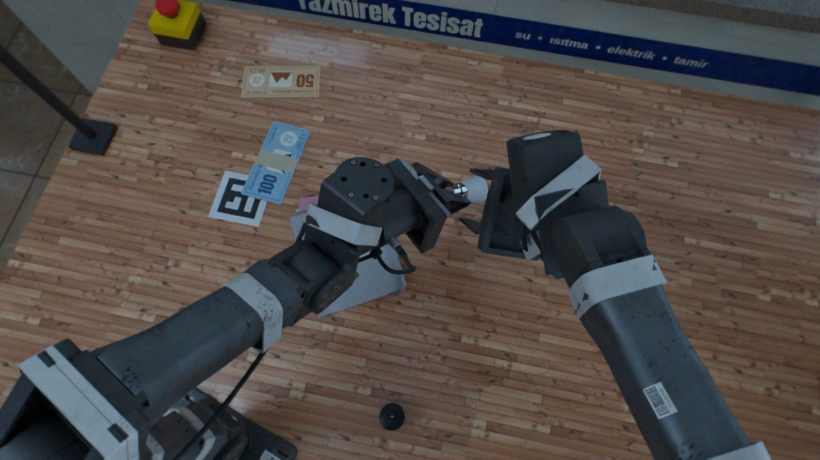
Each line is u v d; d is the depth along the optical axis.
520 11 0.994
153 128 0.895
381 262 0.581
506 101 0.930
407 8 1.037
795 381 0.761
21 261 0.804
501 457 0.716
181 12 0.922
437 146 0.894
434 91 0.935
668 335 0.362
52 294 0.786
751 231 0.847
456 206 0.675
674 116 0.926
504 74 0.952
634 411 0.362
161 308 0.781
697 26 0.949
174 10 0.896
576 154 0.463
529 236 0.495
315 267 0.508
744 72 1.031
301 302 0.485
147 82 0.930
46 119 1.796
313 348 0.764
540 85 0.945
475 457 0.715
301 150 0.883
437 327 0.779
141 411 0.335
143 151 0.878
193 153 0.879
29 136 1.770
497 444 0.722
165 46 0.959
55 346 0.342
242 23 0.983
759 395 0.753
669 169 0.886
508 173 0.571
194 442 0.425
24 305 0.779
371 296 0.788
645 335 0.363
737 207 0.863
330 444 0.717
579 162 0.462
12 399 0.334
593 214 0.422
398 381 0.750
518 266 0.817
